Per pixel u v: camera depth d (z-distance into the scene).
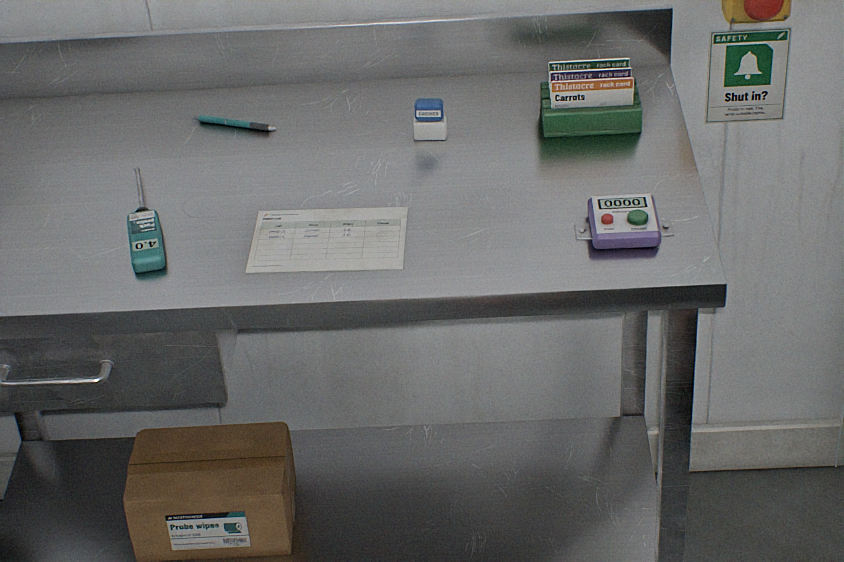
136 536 2.580
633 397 2.821
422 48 2.467
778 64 2.529
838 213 2.699
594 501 2.672
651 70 2.474
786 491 2.975
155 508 2.544
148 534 2.578
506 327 2.848
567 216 2.159
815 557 2.835
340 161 2.309
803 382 2.923
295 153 2.334
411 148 2.327
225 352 2.186
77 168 2.336
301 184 2.264
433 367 2.904
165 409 2.967
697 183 2.206
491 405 2.958
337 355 2.888
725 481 3.006
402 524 2.655
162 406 2.963
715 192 2.675
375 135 2.363
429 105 2.308
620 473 2.723
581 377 2.917
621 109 2.304
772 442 2.982
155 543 2.591
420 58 2.477
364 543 2.624
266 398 2.950
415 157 2.306
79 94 2.518
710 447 2.990
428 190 2.232
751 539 2.880
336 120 2.406
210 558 2.615
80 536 2.677
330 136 2.368
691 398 2.168
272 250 2.131
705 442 2.982
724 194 2.677
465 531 2.633
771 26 2.490
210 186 2.274
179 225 2.197
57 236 2.193
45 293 2.084
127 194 2.270
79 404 2.167
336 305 2.037
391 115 2.408
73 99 2.508
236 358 2.893
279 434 2.646
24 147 2.395
